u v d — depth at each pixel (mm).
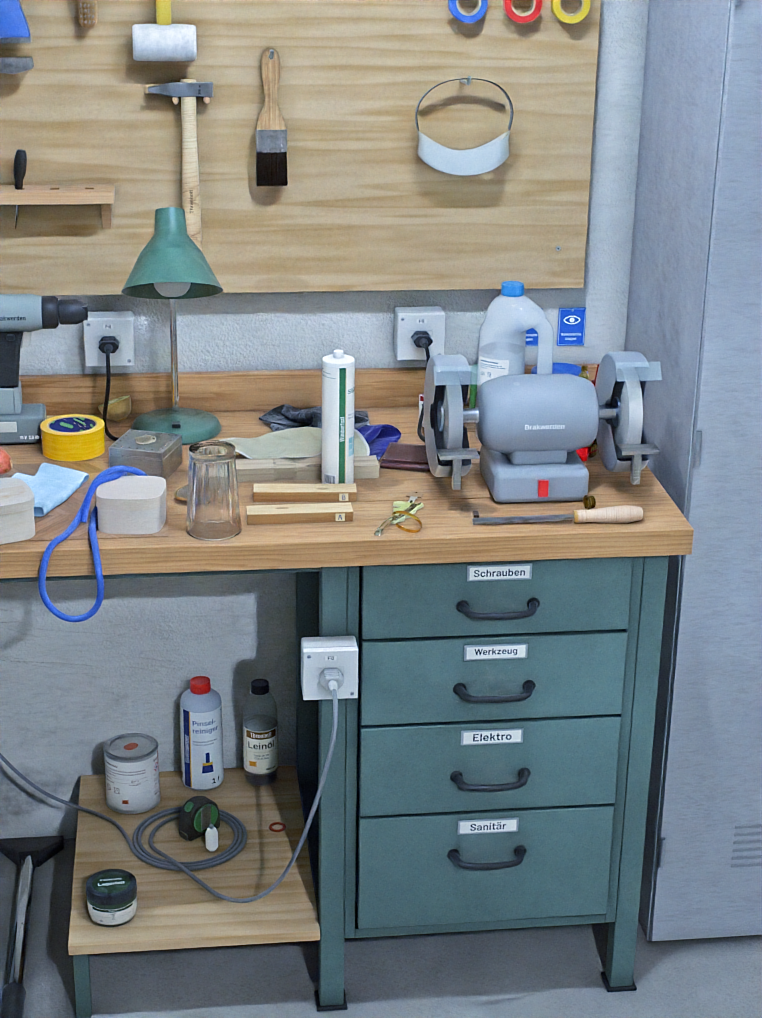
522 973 3068
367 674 2716
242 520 2657
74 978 2902
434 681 2736
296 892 3006
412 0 2881
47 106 2870
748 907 3138
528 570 2682
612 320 3177
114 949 2868
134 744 3235
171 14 2841
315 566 2601
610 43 2991
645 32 2990
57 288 2985
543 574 2690
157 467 2787
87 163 2913
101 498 2577
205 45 2866
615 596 2720
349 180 2979
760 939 3173
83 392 3075
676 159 2831
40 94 2862
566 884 2912
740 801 3050
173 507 2703
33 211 2931
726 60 2571
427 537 2610
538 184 3024
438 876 2874
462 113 2961
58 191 2869
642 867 3177
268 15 2860
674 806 3037
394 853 2846
